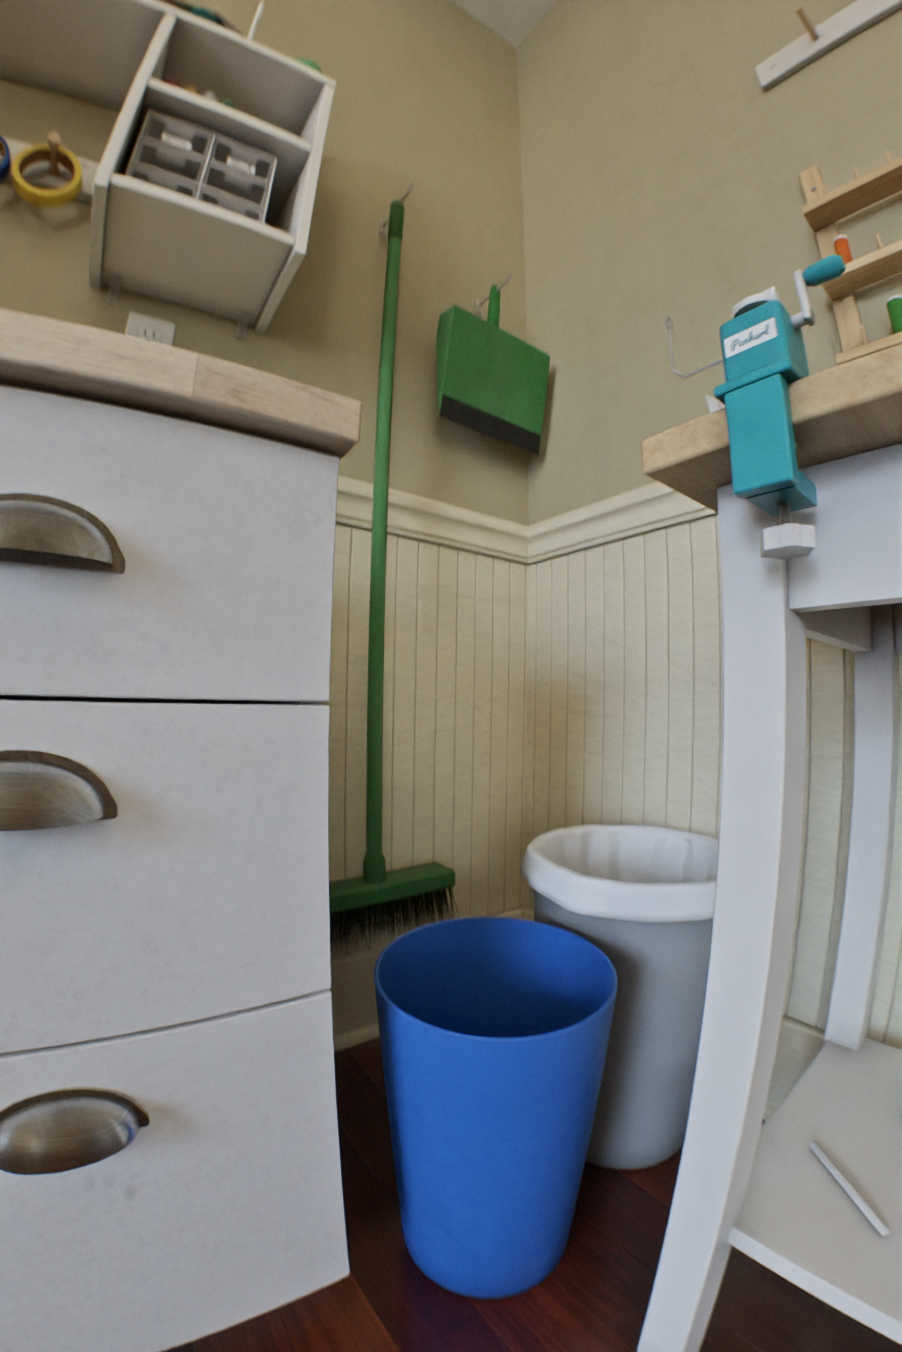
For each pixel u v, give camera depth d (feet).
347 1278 1.248
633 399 2.795
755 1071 0.894
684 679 2.532
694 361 2.461
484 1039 1.147
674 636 2.585
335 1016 2.573
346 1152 1.824
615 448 2.907
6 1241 0.643
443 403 2.825
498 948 1.866
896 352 0.605
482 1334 1.070
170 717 0.934
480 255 3.322
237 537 1.012
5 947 0.739
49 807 0.743
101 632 0.863
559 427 3.285
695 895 1.642
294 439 1.077
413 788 2.960
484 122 3.391
